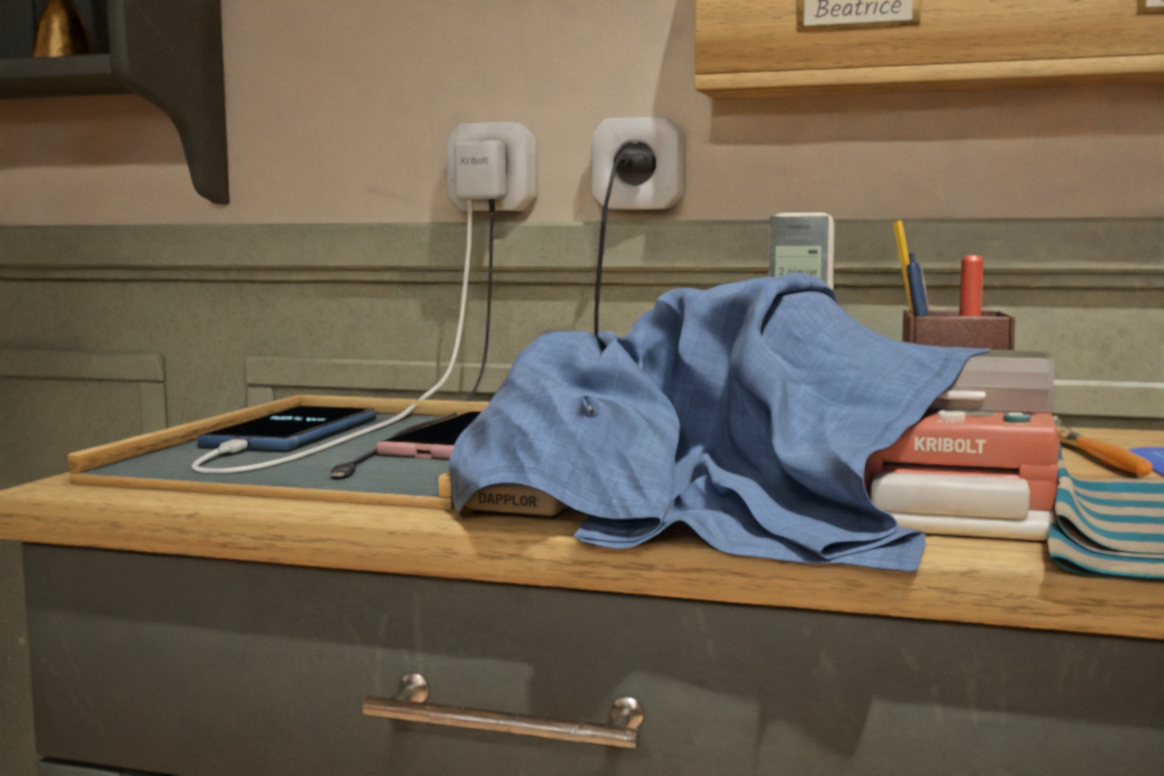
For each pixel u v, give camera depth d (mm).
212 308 1243
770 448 694
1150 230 961
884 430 650
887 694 619
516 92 1117
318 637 715
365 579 700
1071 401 1004
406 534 676
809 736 634
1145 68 885
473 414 954
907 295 939
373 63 1155
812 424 678
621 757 667
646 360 762
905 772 621
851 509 650
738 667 640
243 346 1238
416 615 693
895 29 933
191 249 1223
